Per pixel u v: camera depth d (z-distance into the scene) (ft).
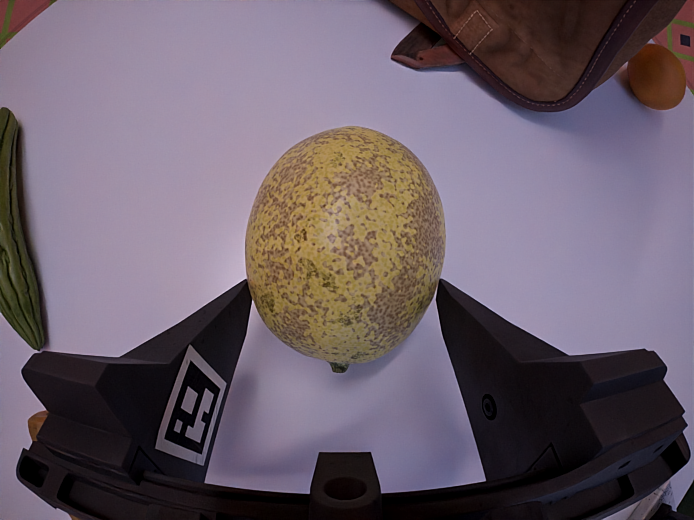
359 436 0.486
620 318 0.580
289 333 0.340
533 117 0.640
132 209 0.507
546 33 0.435
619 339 0.571
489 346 0.284
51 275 0.465
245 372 0.485
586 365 0.167
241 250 0.517
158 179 0.521
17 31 0.543
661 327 0.594
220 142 0.546
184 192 0.523
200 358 0.280
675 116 0.779
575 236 0.597
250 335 0.496
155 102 0.547
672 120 0.767
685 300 0.623
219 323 0.318
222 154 0.542
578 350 0.554
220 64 0.577
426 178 0.353
